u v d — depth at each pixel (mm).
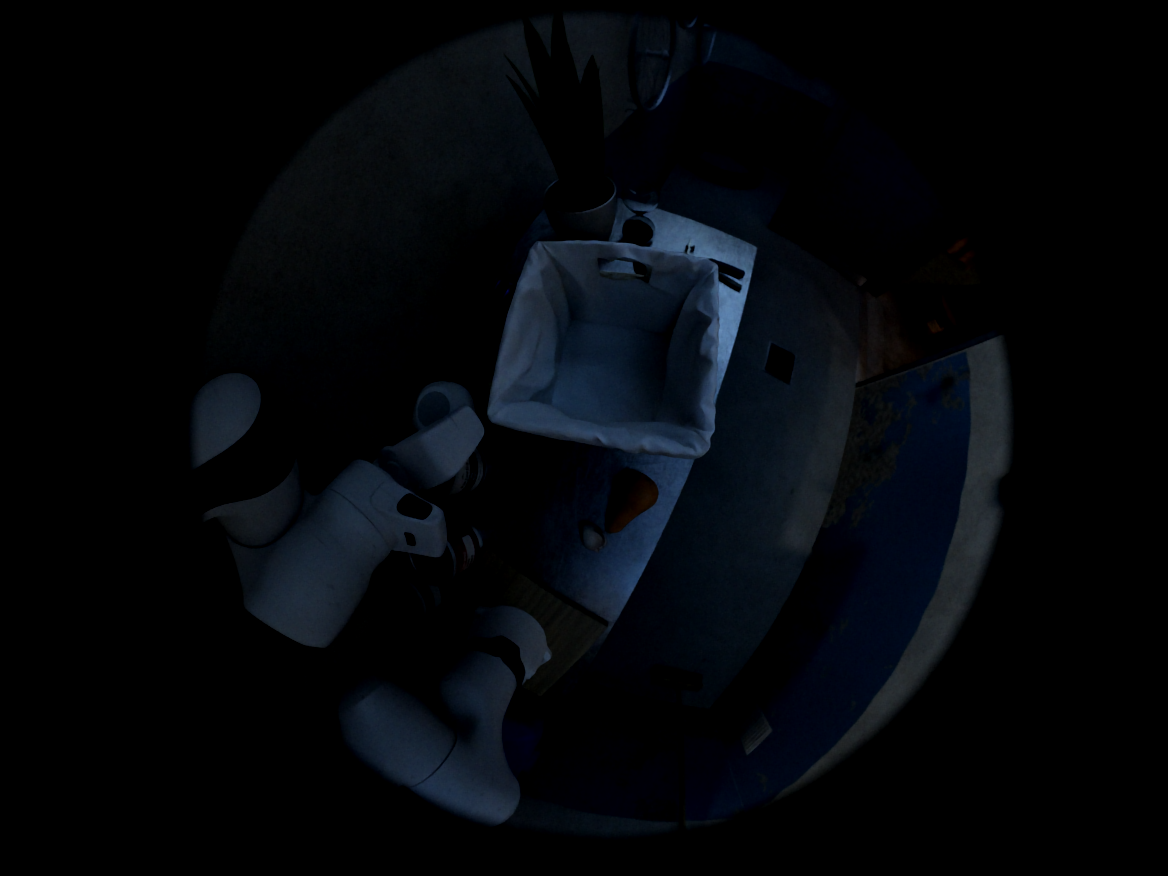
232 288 92
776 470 1283
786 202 1161
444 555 387
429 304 434
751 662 1113
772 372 1339
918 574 476
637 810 378
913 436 737
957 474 445
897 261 941
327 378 280
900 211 639
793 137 1101
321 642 90
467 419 259
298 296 185
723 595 1227
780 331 1362
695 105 1188
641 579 1273
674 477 488
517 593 468
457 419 247
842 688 494
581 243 323
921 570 470
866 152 513
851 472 1128
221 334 96
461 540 434
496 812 88
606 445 298
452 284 466
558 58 158
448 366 545
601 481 496
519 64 214
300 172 98
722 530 1272
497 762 153
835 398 1293
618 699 1105
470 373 539
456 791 91
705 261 312
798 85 642
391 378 418
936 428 602
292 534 112
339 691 310
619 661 1217
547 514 496
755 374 1347
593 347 507
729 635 1189
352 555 144
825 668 644
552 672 441
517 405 326
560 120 242
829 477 1248
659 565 1276
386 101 121
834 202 929
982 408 363
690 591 1245
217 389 56
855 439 1176
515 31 142
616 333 501
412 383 479
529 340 365
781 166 1440
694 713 1058
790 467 1277
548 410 337
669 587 1257
